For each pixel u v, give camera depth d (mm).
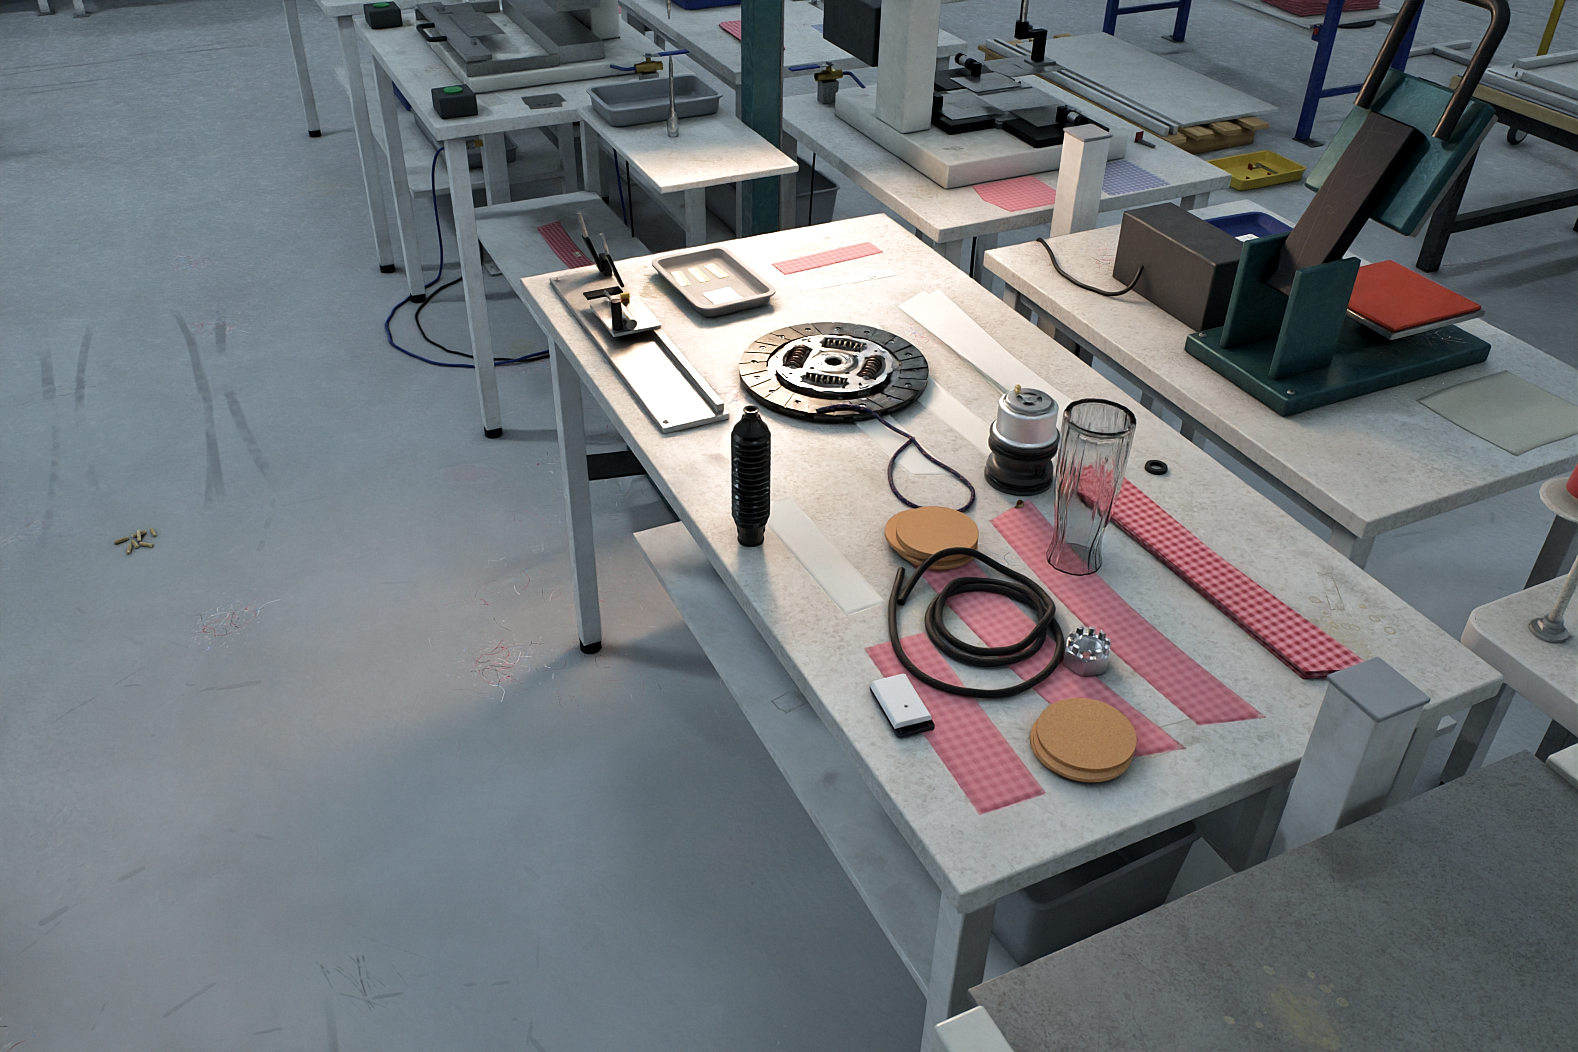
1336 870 1140
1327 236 1842
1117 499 1684
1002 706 1388
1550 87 3668
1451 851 1159
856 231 2382
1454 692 1416
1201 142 4972
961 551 1553
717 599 2408
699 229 3220
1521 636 1555
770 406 1863
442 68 3113
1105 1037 1006
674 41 3529
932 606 1505
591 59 3070
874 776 1308
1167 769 1318
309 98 4902
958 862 1219
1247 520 1669
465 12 3228
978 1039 992
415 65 3130
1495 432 1850
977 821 1259
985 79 2946
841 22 2815
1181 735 1357
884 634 1479
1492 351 2048
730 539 1619
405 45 3258
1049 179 2656
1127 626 1494
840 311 2123
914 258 2292
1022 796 1283
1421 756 1526
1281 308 1981
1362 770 1203
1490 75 3791
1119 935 1082
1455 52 6020
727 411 1847
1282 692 1412
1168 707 1391
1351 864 1146
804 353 1968
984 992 1037
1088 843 1241
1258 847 2107
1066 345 2604
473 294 3053
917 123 2701
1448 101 1773
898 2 2588
